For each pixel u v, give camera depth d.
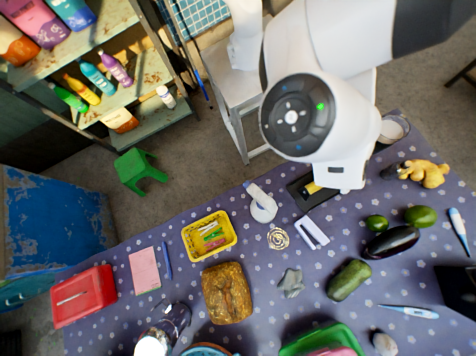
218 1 1.255
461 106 1.306
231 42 0.868
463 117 1.286
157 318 0.650
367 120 0.189
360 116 0.172
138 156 1.460
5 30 0.876
